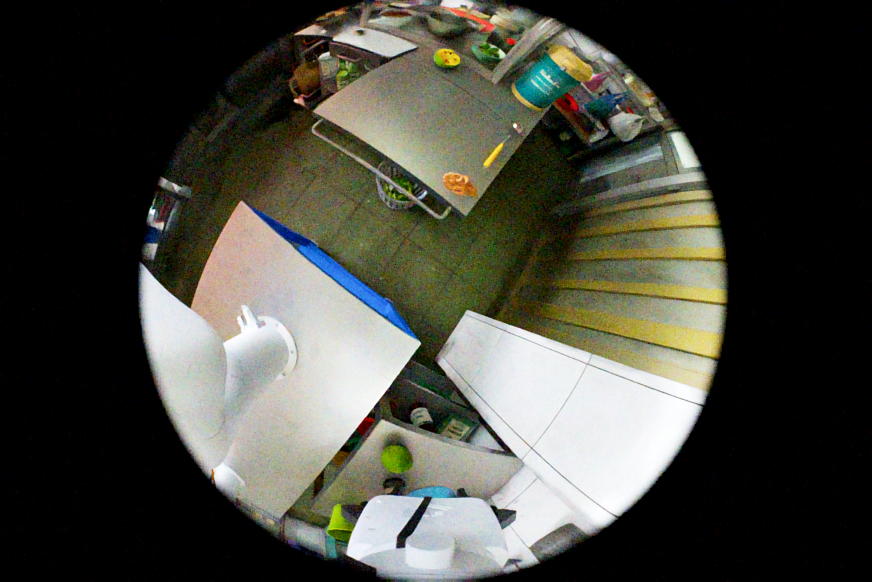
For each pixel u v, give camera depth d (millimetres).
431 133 439
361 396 382
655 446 147
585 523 178
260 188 856
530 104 491
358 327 376
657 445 144
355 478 355
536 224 1307
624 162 877
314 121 900
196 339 83
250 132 770
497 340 820
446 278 1164
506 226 1246
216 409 86
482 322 993
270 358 256
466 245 1184
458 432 711
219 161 722
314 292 351
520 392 568
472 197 475
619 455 211
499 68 411
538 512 328
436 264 1146
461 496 154
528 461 384
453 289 1178
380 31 354
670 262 429
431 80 426
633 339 475
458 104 451
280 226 483
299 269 341
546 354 574
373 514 88
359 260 1042
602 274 737
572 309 786
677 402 159
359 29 322
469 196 472
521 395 557
